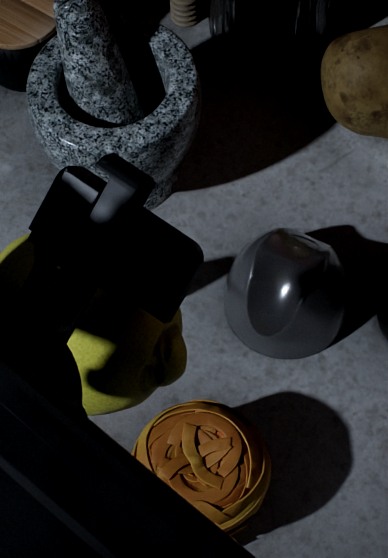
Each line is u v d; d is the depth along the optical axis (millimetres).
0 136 843
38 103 737
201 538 260
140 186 436
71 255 445
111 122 748
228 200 814
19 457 268
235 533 698
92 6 718
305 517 718
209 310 779
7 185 825
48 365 427
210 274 791
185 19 872
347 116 798
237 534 715
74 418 274
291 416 746
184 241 452
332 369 759
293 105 846
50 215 453
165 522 262
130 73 787
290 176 821
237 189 818
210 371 761
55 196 452
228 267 792
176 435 684
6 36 803
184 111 732
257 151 830
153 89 787
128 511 263
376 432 740
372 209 808
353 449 736
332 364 761
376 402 749
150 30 759
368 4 884
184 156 771
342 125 814
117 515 262
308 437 740
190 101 735
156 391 756
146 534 260
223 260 795
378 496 722
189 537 260
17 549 259
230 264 793
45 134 733
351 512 718
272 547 711
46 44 757
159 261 456
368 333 769
